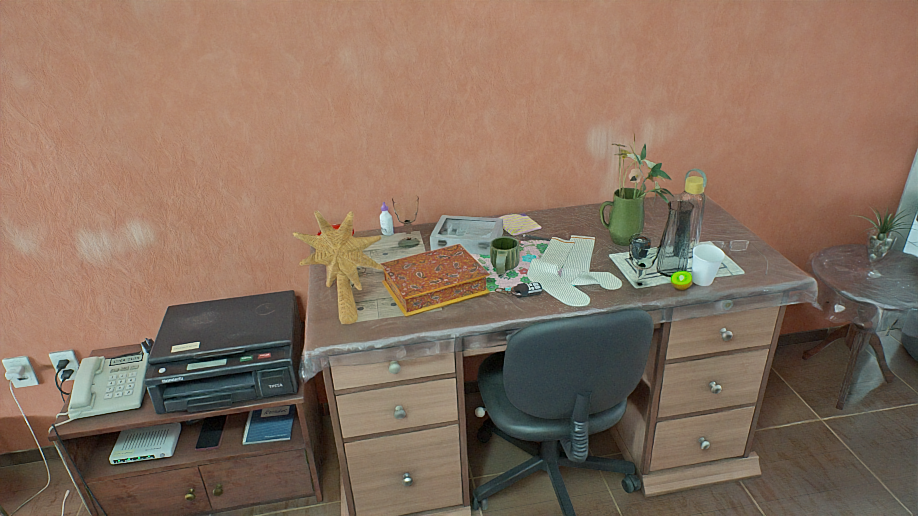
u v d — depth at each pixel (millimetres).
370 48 1873
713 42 2048
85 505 2006
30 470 2333
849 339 2439
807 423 2369
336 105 1935
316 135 1968
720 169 2280
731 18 2021
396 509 1985
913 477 2147
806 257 2544
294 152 1982
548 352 1563
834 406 2439
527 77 1996
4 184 1880
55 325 2122
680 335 1843
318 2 1790
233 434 2070
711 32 2031
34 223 1949
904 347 2719
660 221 2100
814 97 2207
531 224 2113
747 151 2264
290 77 1873
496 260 1818
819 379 2569
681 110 2143
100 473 1955
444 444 1888
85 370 1935
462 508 2031
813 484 2136
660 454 2077
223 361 1859
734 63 2095
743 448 2134
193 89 1843
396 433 1837
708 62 2078
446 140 2049
